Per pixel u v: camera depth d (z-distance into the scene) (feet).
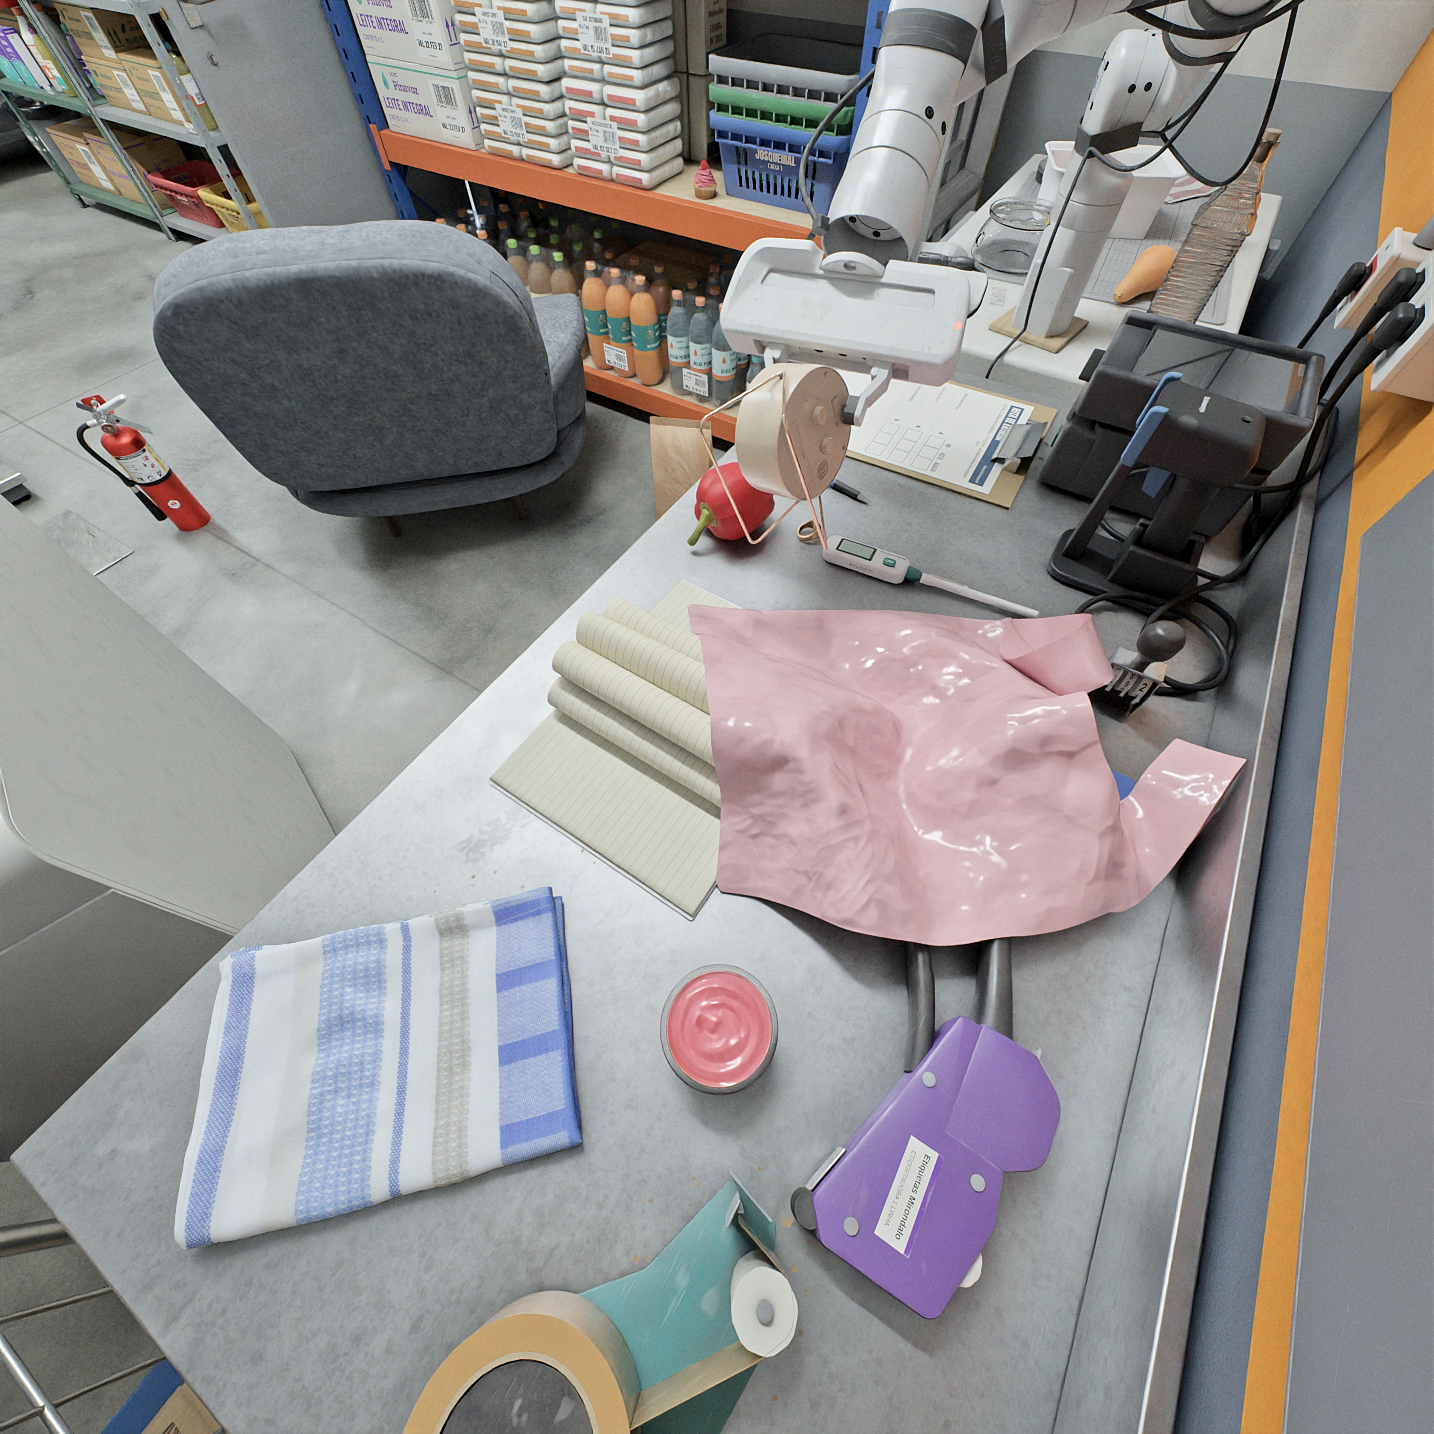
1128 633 2.002
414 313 4.358
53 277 10.114
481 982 1.383
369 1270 1.160
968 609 2.062
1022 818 1.503
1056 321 3.258
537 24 5.220
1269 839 1.391
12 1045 2.127
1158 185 3.775
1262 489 2.011
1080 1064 1.338
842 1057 1.348
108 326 9.208
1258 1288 0.895
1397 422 1.788
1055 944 1.475
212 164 10.459
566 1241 1.181
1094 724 1.461
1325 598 1.682
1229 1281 0.944
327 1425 1.051
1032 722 1.508
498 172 6.286
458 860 1.595
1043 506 2.347
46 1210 3.543
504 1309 1.075
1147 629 1.624
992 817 1.533
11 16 9.736
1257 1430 0.801
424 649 5.793
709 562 2.190
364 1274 1.157
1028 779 1.511
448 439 5.366
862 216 1.672
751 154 5.265
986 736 1.560
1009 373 3.309
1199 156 4.807
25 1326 3.278
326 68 6.528
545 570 6.357
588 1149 1.260
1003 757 1.528
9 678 2.209
